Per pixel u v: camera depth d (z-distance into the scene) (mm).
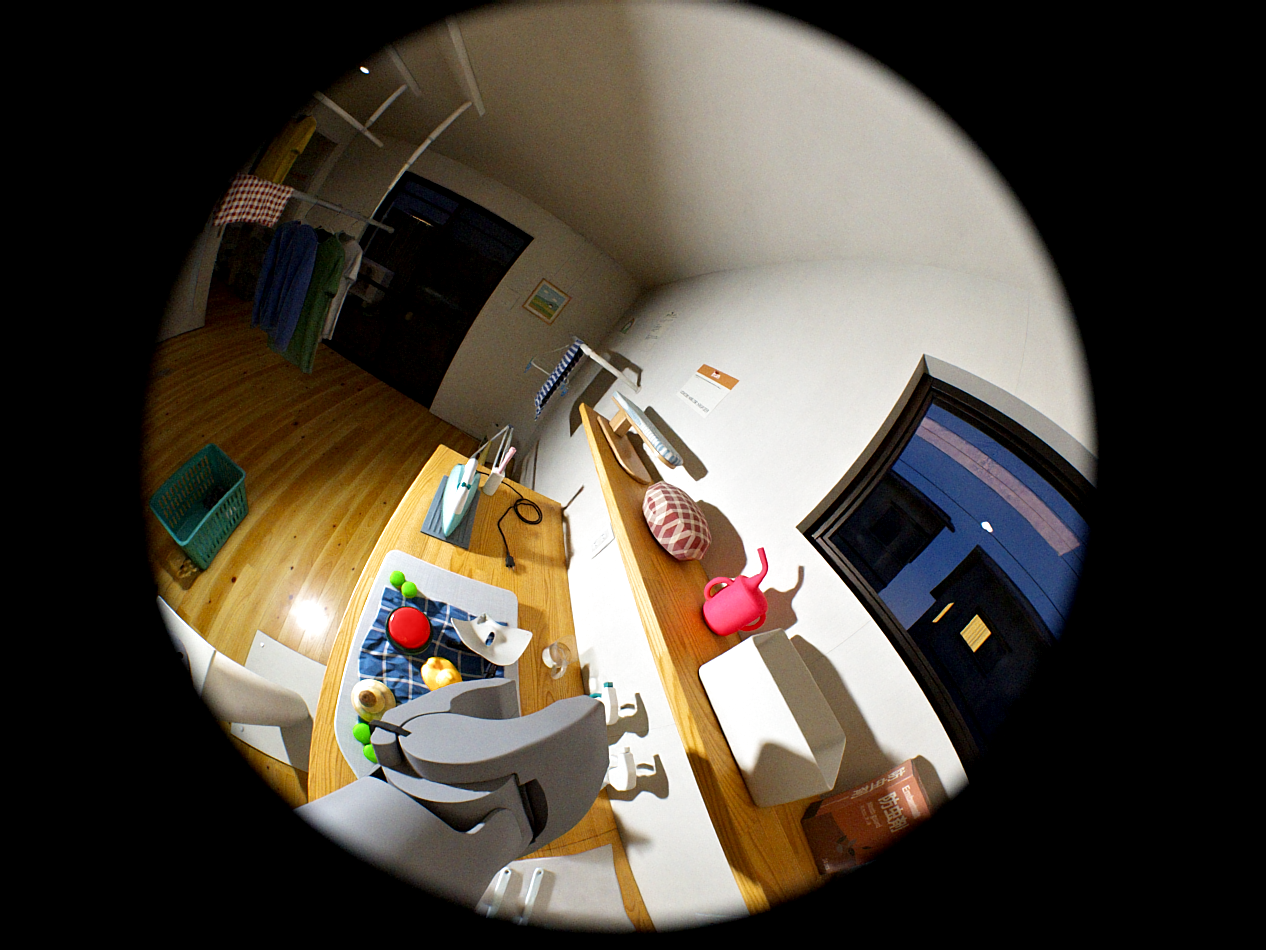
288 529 581
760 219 559
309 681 266
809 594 290
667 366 1000
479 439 2506
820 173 244
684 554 380
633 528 415
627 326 1830
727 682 187
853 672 173
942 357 199
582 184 923
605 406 1317
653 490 468
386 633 278
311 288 431
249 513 397
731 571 419
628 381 1059
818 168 234
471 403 2286
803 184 313
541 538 890
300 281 318
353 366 1669
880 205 195
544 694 429
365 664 216
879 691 127
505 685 125
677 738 281
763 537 403
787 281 627
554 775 57
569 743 72
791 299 585
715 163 428
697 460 631
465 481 641
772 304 648
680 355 960
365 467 1239
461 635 375
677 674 204
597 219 1286
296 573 513
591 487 1005
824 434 385
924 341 234
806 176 282
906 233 196
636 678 426
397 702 206
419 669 287
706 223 772
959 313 155
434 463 775
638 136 440
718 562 450
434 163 901
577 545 878
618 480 543
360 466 1208
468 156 870
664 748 280
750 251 762
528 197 1366
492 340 2036
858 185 196
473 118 430
